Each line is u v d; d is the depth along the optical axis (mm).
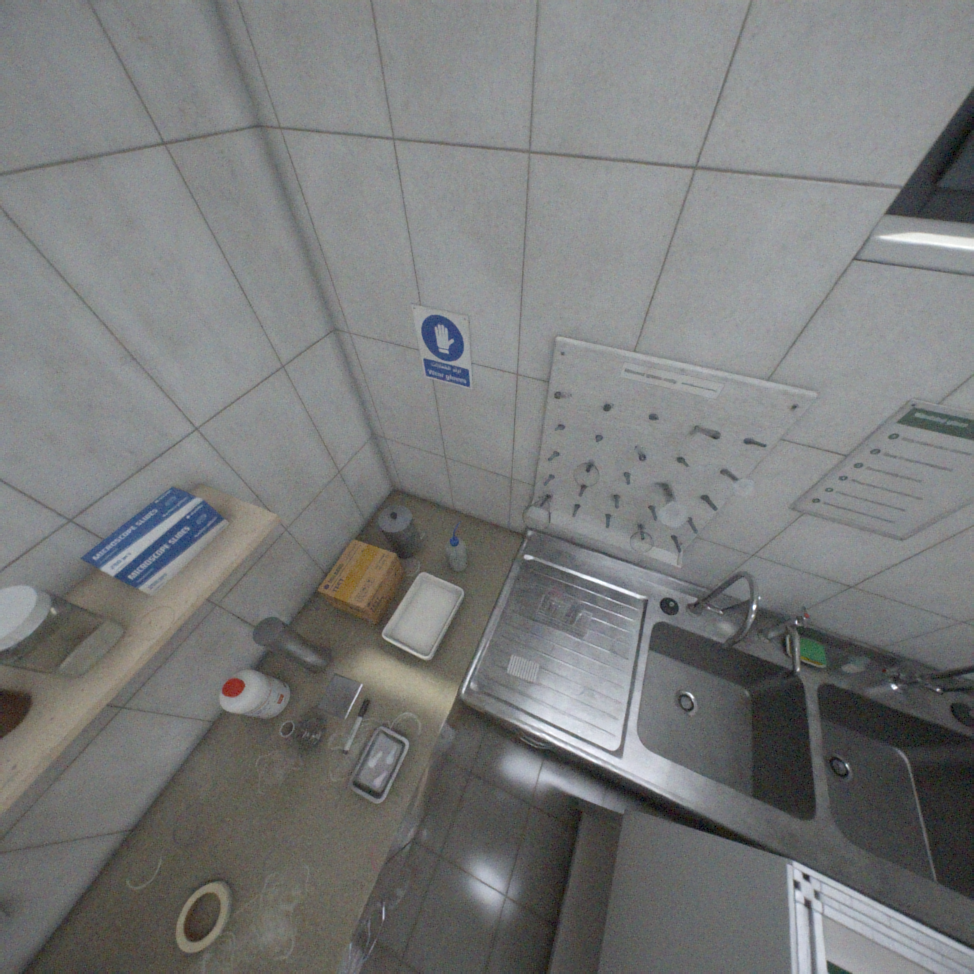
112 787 817
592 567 1350
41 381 527
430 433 1184
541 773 1665
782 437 740
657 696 1338
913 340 550
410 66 539
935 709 1075
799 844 892
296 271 842
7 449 517
